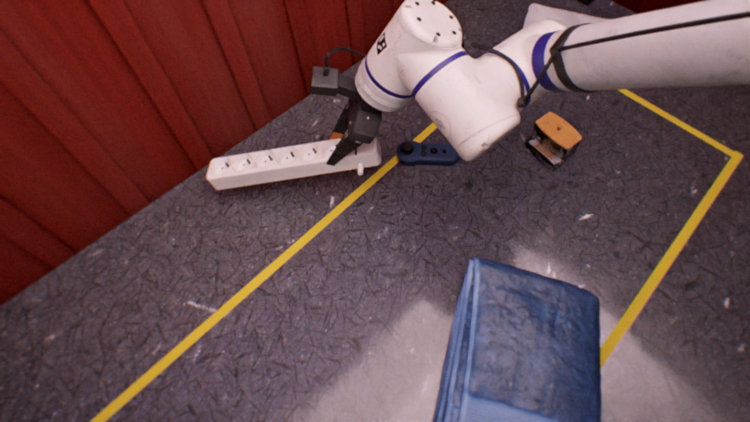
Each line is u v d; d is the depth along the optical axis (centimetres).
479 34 132.2
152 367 79.9
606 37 51.7
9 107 77.2
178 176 112.6
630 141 107.9
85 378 79.0
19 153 82.5
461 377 70.4
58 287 88.9
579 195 99.3
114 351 81.6
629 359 79.3
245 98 112.4
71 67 80.8
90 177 95.4
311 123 113.0
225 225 96.4
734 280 87.4
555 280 79.2
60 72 80.0
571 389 68.8
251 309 85.7
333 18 121.4
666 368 78.4
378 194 100.3
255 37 106.3
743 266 89.0
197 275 89.9
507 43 70.2
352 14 123.6
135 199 105.1
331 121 113.3
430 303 85.8
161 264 91.4
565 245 92.3
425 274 89.2
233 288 88.2
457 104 63.3
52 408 76.4
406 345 81.4
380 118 79.4
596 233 93.8
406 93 72.0
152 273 90.3
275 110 124.7
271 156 94.3
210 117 109.7
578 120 112.0
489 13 138.0
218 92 107.3
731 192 99.0
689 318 83.3
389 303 85.9
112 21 80.1
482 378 69.5
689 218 95.5
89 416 75.6
